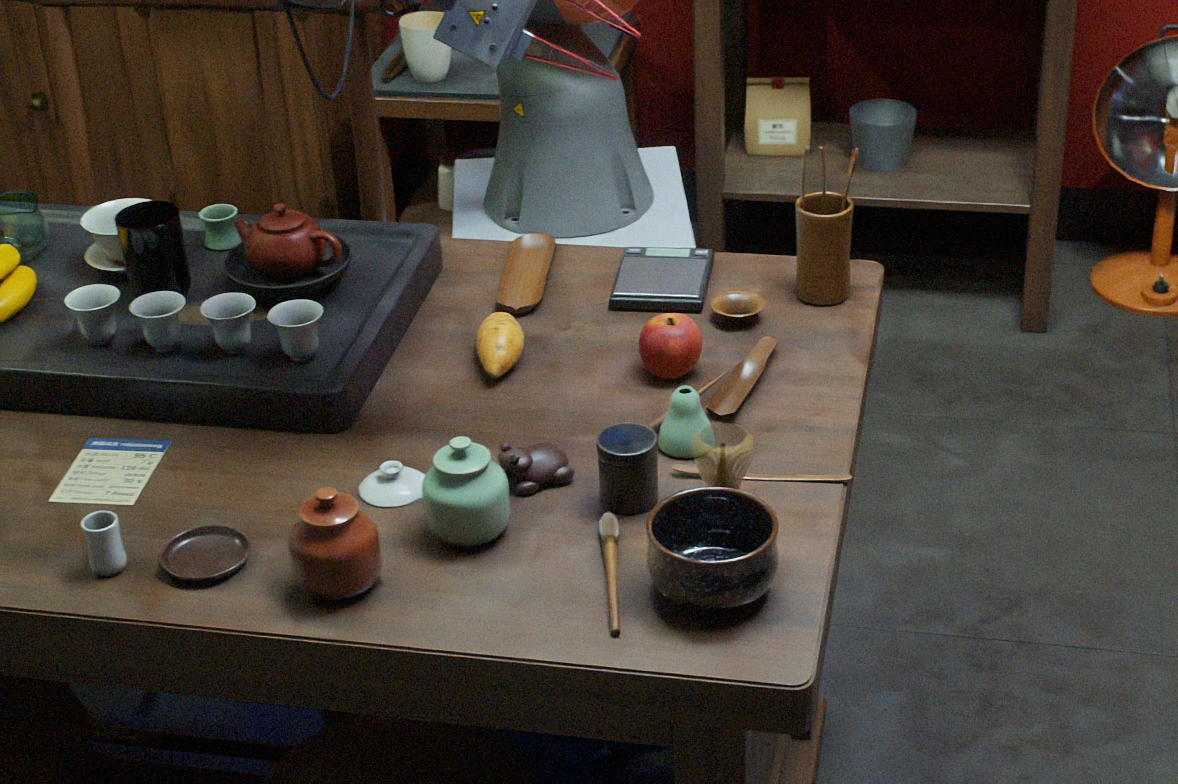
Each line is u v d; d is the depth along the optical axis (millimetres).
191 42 2437
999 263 3782
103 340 2131
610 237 2617
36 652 1820
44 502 1946
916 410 3337
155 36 3600
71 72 2481
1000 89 3711
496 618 1748
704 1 3334
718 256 2333
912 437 3265
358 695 1844
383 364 2135
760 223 3974
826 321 2184
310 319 2085
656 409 2041
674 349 2052
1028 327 3539
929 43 3691
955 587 2906
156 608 1786
